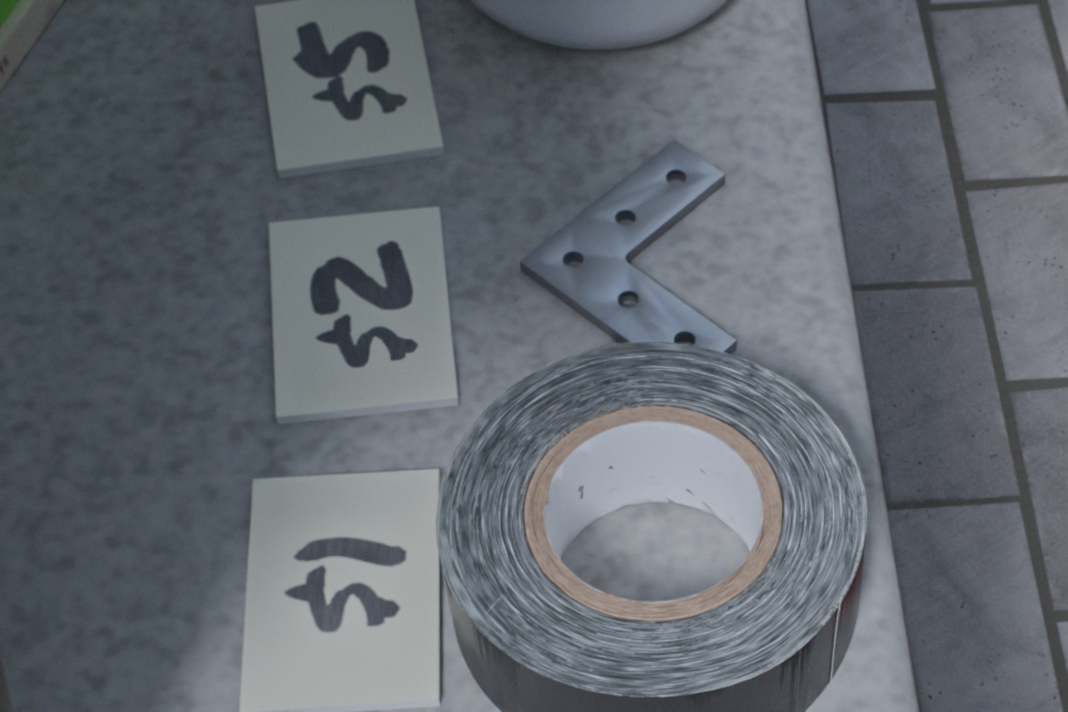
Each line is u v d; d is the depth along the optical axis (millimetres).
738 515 494
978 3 1770
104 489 502
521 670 445
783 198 561
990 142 1679
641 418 479
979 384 1546
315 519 496
